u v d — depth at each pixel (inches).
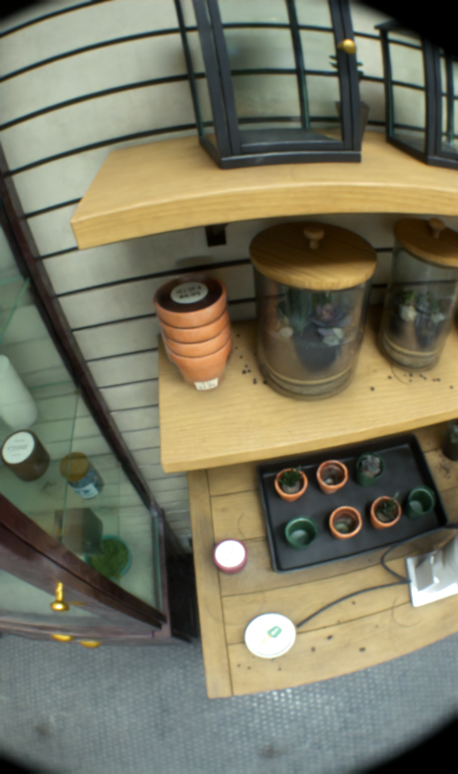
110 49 12.17
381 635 23.74
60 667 51.36
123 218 9.98
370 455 33.10
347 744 35.32
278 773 33.69
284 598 27.92
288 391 21.36
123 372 28.78
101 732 42.08
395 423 18.89
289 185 9.55
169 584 40.61
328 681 45.13
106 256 21.55
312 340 18.94
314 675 22.70
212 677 23.96
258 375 22.46
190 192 9.76
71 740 40.40
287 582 28.85
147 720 43.96
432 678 39.68
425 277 23.87
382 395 20.16
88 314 24.55
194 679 49.11
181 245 21.53
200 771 35.81
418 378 20.52
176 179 10.85
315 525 29.58
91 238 10.33
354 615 25.60
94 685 48.96
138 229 10.30
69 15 10.02
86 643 46.33
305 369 19.08
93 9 10.01
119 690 48.28
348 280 14.58
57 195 18.17
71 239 20.38
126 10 10.39
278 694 45.21
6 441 22.15
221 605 28.37
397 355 20.88
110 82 13.68
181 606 46.81
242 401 21.36
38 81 12.81
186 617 48.61
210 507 34.81
